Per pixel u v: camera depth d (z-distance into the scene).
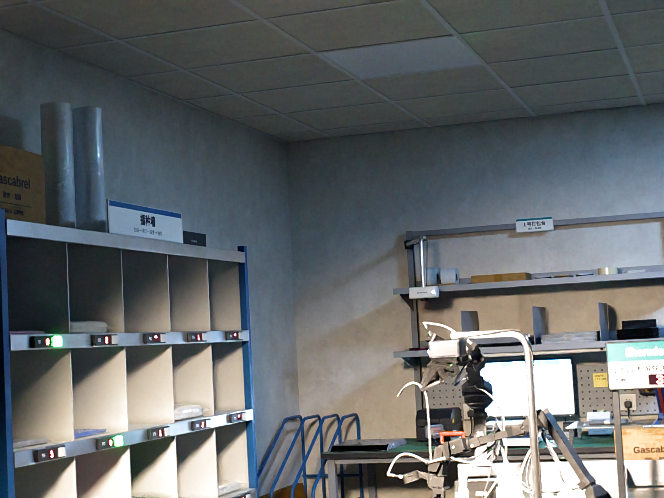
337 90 5.905
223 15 4.460
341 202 7.236
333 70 5.463
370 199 7.181
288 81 5.645
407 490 7.009
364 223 7.184
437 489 3.582
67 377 3.919
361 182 7.205
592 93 6.311
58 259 3.954
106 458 4.271
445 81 5.824
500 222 6.932
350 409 7.144
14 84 4.553
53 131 4.366
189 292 5.022
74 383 4.328
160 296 4.652
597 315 6.732
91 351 4.314
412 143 7.121
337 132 7.095
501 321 6.897
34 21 4.396
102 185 4.504
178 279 5.041
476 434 4.065
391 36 4.903
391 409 7.067
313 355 7.234
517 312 6.872
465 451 3.594
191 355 5.003
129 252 4.704
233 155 6.557
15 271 4.002
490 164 6.970
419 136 7.111
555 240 6.829
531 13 4.654
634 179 6.712
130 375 4.672
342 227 7.225
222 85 5.656
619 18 4.794
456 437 6.347
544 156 6.876
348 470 7.126
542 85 6.038
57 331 3.940
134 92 5.495
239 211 6.579
